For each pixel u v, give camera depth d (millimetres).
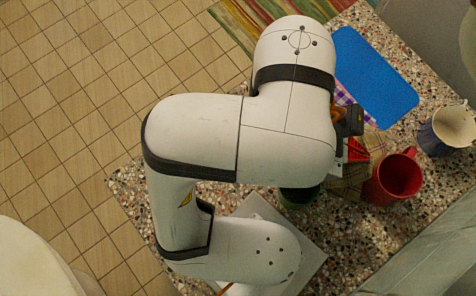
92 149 1459
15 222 944
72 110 1505
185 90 1532
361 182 793
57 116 1497
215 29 1615
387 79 882
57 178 1425
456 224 654
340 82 879
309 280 756
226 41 1598
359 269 762
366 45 908
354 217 792
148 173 376
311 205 799
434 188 810
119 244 1357
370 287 692
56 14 1633
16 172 1431
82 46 1588
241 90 875
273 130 340
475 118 773
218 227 499
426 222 789
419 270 580
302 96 348
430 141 791
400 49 907
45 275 902
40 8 1641
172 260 471
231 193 805
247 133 340
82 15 1632
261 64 377
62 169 1435
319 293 749
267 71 362
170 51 1583
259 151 340
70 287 900
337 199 803
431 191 808
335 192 797
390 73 887
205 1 1655
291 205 724
